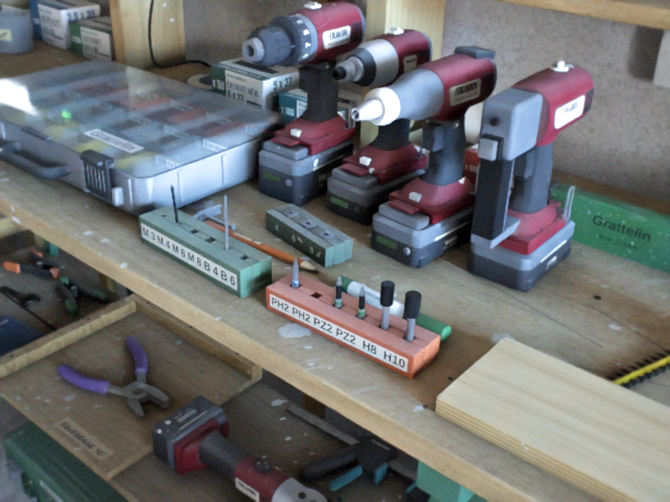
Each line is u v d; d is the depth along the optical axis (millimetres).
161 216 904
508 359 703
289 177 1001
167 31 1579
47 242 2124
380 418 661
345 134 1054
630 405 651
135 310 1851
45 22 1702
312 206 1019
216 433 1404
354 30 1000
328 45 965
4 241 2700
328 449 1481
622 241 911
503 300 826
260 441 1495
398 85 791
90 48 1612
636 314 810
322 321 749
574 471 587
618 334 776
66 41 1676
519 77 1204
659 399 687
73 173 1021
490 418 631
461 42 1250
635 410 645
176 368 1664
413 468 1689
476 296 832
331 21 964
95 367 1658
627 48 1081
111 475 1396
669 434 620
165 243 880
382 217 891
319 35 950
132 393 1557
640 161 1123
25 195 1023
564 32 1132
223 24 1604
